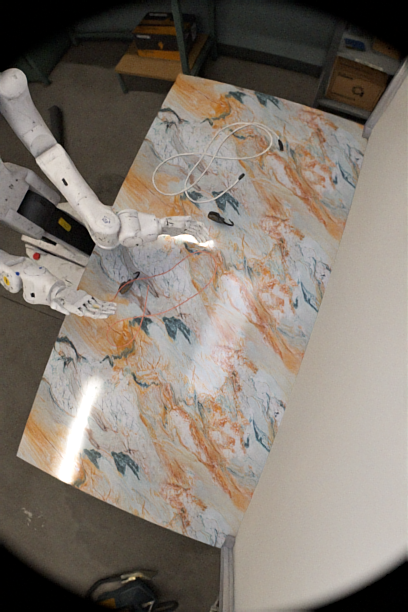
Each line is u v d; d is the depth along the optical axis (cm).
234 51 193.9
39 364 176.4
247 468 88.1
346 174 98.9
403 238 51.7
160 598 153.7
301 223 97.3
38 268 76.0
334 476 45.7
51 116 191.9
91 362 94.7
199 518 86.7
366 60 132.6
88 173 191.7
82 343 95.6
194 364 93.0
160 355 93.9
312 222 97.2
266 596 46.7
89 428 91.9
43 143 78.1
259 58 193.8
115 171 190.8
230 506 86.8
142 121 195.1
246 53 192.7
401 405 36.2
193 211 99.7
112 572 157.3
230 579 68.6
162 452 90.0
